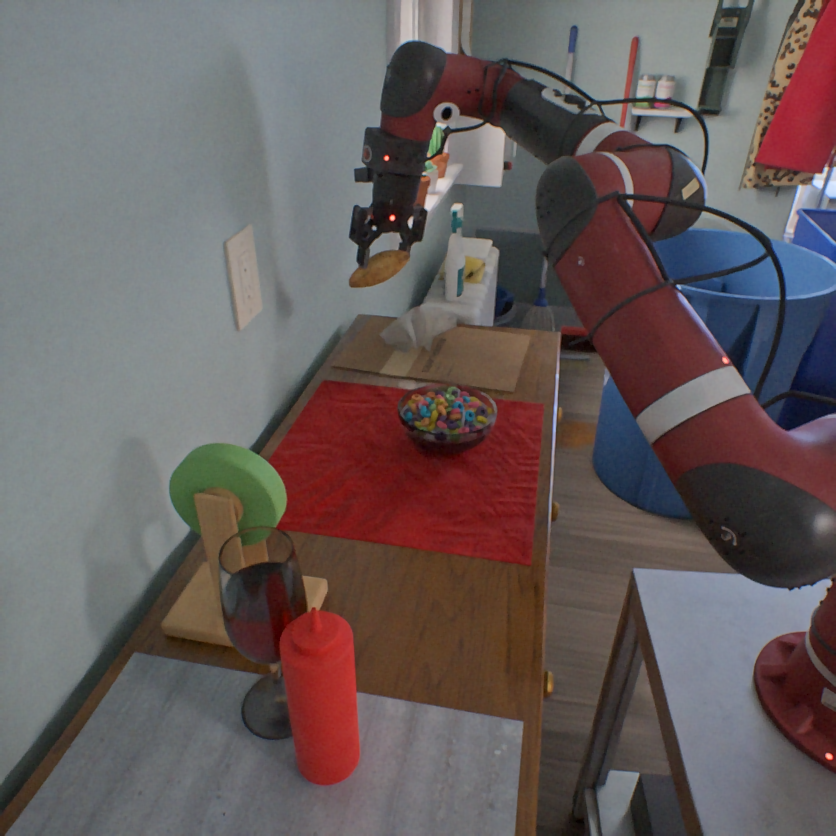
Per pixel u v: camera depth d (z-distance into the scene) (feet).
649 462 6.819
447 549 2.696
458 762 1.951
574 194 2.341
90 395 2.083
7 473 1.783
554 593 6.193
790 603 3.181
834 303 7.402
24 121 1.713
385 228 3.646
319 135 3.784
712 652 2.933
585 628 5.859
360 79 4.408
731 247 7.251
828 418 2.249
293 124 3.401
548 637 5.767
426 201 6.736
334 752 1.802
